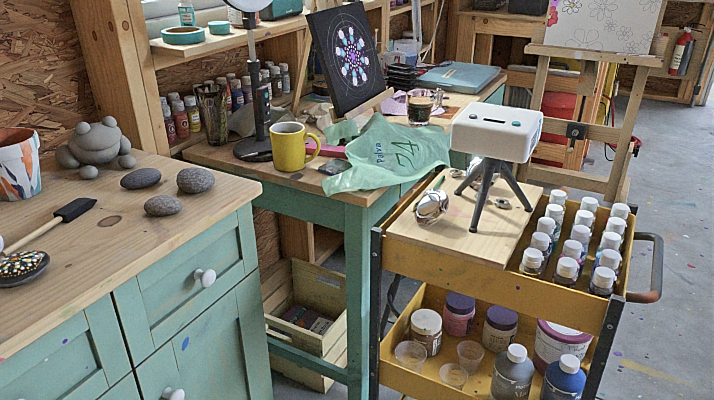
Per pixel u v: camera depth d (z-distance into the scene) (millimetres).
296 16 1515
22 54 1056
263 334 1054
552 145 2806
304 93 1747
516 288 820
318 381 1545
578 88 2234
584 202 970
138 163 976
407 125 1446
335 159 1216
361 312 1240
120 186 890
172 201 795
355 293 1221
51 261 693
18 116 1077
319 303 1829
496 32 2697
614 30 2069
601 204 2608
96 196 858
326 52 1229
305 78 1732
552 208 944
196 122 1368
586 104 2631
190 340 856
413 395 1047
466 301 1191
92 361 697
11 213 808
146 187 887
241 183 901
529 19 2575
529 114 866
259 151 1236
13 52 1040
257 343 1042
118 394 741
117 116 1201
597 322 776
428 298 1311
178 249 782
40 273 654
